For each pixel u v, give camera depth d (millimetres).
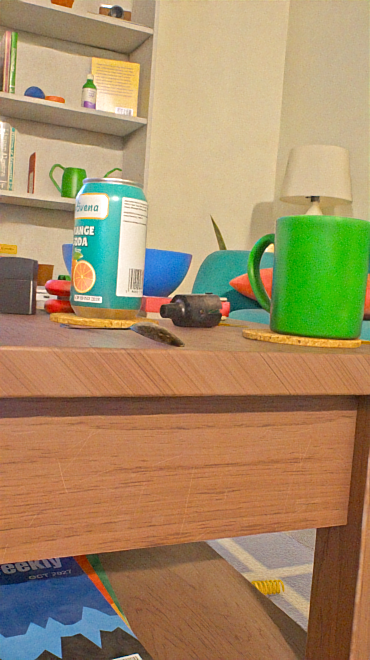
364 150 2511
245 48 2965
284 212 3012
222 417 459
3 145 2282
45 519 411
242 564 1090
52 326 506
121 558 757
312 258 492
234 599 677
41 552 412
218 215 2988
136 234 556
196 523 458
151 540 444
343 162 2376
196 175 2923
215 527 465
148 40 2500
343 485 511
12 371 354
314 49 2841
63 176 2439
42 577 664
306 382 438
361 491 502
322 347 492
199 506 458
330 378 446
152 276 850
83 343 391
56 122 2564
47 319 583
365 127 2511
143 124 2494
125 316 563
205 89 2901
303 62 2915
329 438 501
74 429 414
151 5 2484
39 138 2584
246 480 472
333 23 2722
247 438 469
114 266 547
